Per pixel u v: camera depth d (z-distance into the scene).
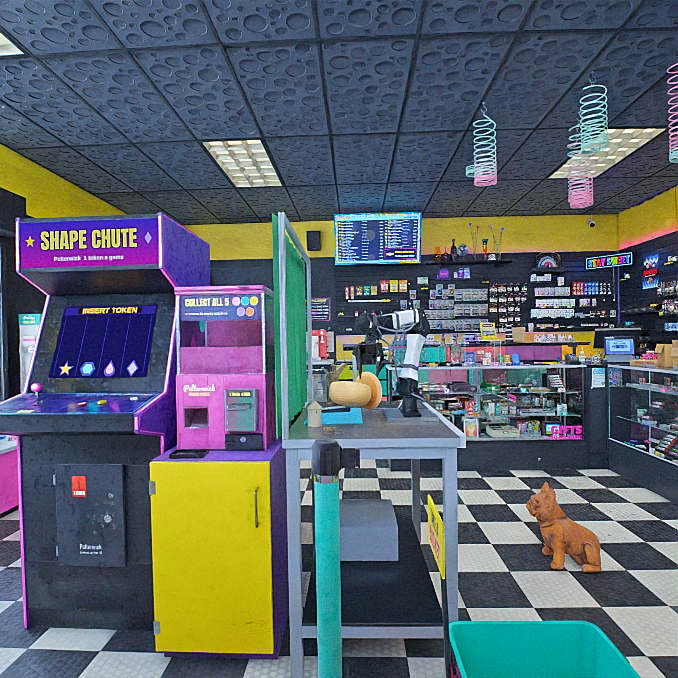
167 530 1.523
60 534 1.733
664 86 3.090
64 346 1.854
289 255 1.780
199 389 1.664
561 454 3.803
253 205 5.734
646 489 3.263
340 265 6.483
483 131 3.768
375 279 6.464
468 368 3.828
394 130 3.729
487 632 1.222
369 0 2.275
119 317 1.890
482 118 3.546
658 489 3.137
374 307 6.469
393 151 4.137
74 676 1.502
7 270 3.855
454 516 1.425
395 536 1.849
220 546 1.516
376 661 1.565
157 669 1.537
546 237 6.377
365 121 3.566
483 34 2.537
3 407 1.613
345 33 2.525
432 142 3.968
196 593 1.521
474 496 3.211
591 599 1.906
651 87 3.086
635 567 2.160
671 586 1.983
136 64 2.754
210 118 3.467
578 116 3.522
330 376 2.086
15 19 2.340
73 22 2.380
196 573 1.520
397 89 3.109
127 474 1.736
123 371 1.803
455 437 1.418
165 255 1.764
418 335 1.808
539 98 3.243
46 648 1.643
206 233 6.579
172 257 1.832
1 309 3.661
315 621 1.453
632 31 2.512
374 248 6.107
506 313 6.408
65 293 1.926
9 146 3.849
